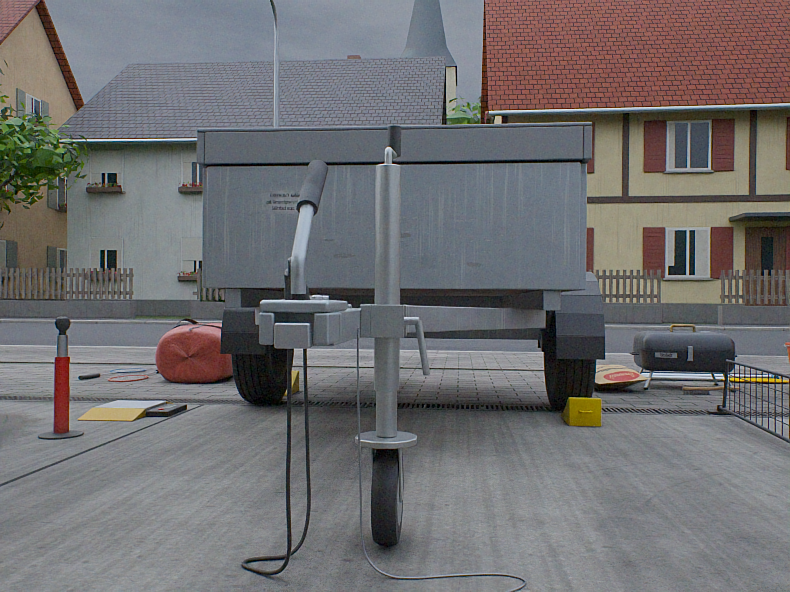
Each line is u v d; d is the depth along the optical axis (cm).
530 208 199.3
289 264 111.6
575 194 198.1
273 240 206.4
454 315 170.8
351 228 204.2
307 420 130.0
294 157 205.1
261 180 206.9
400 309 125.6
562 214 198.4
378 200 128.4
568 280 198.2
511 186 199.9
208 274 208.2
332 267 204.7
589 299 280.9
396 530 127.1
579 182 198.1
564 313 277.9
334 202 204.7
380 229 128.0
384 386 127.4
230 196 207.7
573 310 278.4
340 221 204.5
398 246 128.7
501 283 199.9
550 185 198.8
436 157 201.2
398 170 128.6
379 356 127.8
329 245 204.8
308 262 205.4
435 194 201.9
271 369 305.0
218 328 409.4
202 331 391.2
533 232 199.2
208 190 208.4
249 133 206.5
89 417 270.9
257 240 206.9
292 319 95.9
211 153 207.5
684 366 375.1
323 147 204.3
